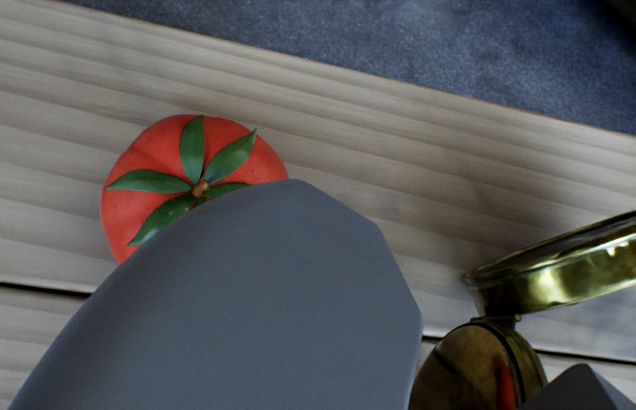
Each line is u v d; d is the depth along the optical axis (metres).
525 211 0.246
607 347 0.241
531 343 0.232
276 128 0.225
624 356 0.242
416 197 0.234
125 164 0.169
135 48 0.218
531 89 1.330
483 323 0.177
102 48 0.214
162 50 0.220
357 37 1.239
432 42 1.288
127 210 0.166
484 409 0.155
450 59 1.290
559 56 1.377
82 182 0.201
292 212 0.057
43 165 0.199
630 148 0.270
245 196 0.054
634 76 1.425
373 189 0.230
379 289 0.052
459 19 1.324
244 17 1.178
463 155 0.245
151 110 0.213
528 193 0.249
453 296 0.228
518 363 0.154
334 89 0.236
